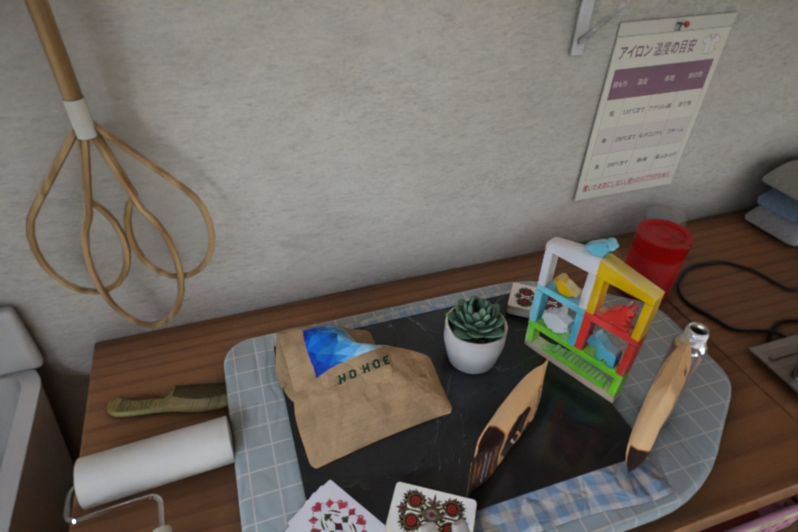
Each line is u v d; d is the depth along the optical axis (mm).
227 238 777
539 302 716
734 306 903
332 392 658
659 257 837
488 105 786
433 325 802
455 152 816
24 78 579
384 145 769
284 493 599
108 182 673
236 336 823
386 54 690
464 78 747
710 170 1034
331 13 639
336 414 645
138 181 685
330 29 649
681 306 900
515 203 920
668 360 563
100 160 654
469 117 787
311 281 876
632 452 596
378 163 783
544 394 709
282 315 861
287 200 771
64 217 682
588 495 605
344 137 741
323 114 711
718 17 823
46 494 730
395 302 891
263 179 739
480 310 686
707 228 1081
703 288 937
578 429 669
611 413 688
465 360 706
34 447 708
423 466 625
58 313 761
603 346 675
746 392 764
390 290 914
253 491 600
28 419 714
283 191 760
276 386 712
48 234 688
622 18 772
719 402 710
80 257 721
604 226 1032
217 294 830
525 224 959
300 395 672
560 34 755
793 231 1027
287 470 620
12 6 539
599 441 656
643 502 600
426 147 794
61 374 826
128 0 567
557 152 882
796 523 976
